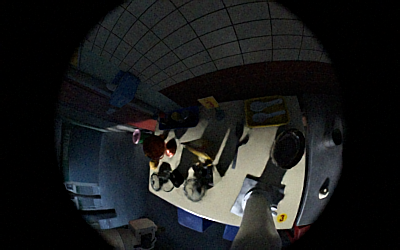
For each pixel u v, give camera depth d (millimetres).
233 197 358
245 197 319
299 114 301
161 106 712
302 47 141
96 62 235
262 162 344
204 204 407
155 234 210
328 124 211
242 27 163
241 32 178
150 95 555
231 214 336
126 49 226
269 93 414
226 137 446
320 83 219
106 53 214
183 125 583
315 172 211
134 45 219
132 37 188
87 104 574
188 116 495
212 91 482
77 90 335
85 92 381
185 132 568
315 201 167
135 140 1615
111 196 2802
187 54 276
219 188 399
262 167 338
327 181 161
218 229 874
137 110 724
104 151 4349
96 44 157
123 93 329
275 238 73
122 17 112
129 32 168
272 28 136
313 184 201
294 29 106
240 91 449
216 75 367
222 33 193
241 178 367
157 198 1459
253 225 130
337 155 157
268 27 138
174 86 462
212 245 807
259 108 384
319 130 237
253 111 409
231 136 436
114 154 3055
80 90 345
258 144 370
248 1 91
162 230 234
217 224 905
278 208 251
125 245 96
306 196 203
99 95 452
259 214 166
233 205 338
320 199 154
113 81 384
